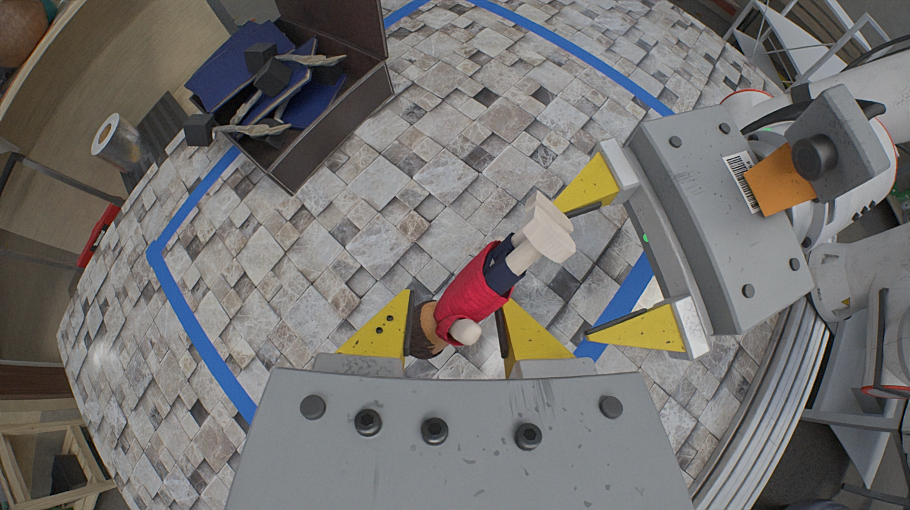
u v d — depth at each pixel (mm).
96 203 757
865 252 231
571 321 387
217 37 818
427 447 59
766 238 98
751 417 307
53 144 485
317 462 54
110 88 586
